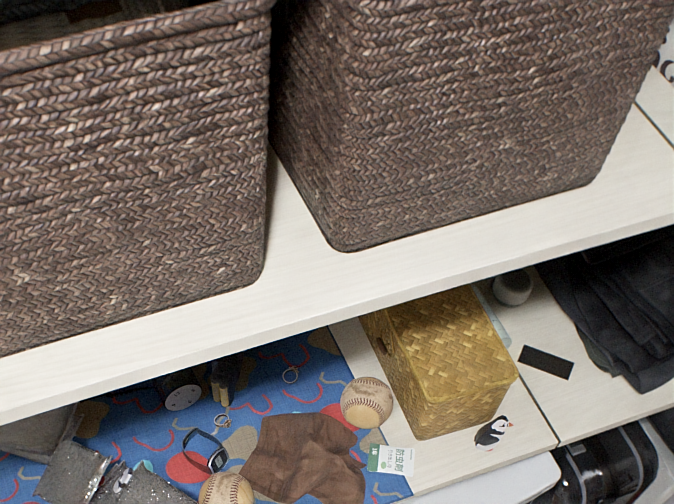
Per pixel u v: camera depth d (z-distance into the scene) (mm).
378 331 1157
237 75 490
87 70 451
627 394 1183
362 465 1121
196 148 530
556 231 709
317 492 1110
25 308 608
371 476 1122
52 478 1073
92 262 588
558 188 722
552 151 669
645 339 1133
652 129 770
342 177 620
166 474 1125
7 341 634
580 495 1369
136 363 647
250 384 1190
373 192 635
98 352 652
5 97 448
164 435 1152
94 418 1165
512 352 1216
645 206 724
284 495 1099
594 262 1133
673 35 773
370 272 688
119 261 598
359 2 489
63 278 593
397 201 656
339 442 1136
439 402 1039
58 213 536
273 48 647
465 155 631
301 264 692
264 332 662
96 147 501
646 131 769
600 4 542
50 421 1119
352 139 583
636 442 1394
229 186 570
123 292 630
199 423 1161
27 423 1119
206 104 502
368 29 502
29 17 492
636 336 1138
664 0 560
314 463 1083
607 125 666
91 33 433
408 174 629
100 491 1054
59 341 657
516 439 1149
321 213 689
